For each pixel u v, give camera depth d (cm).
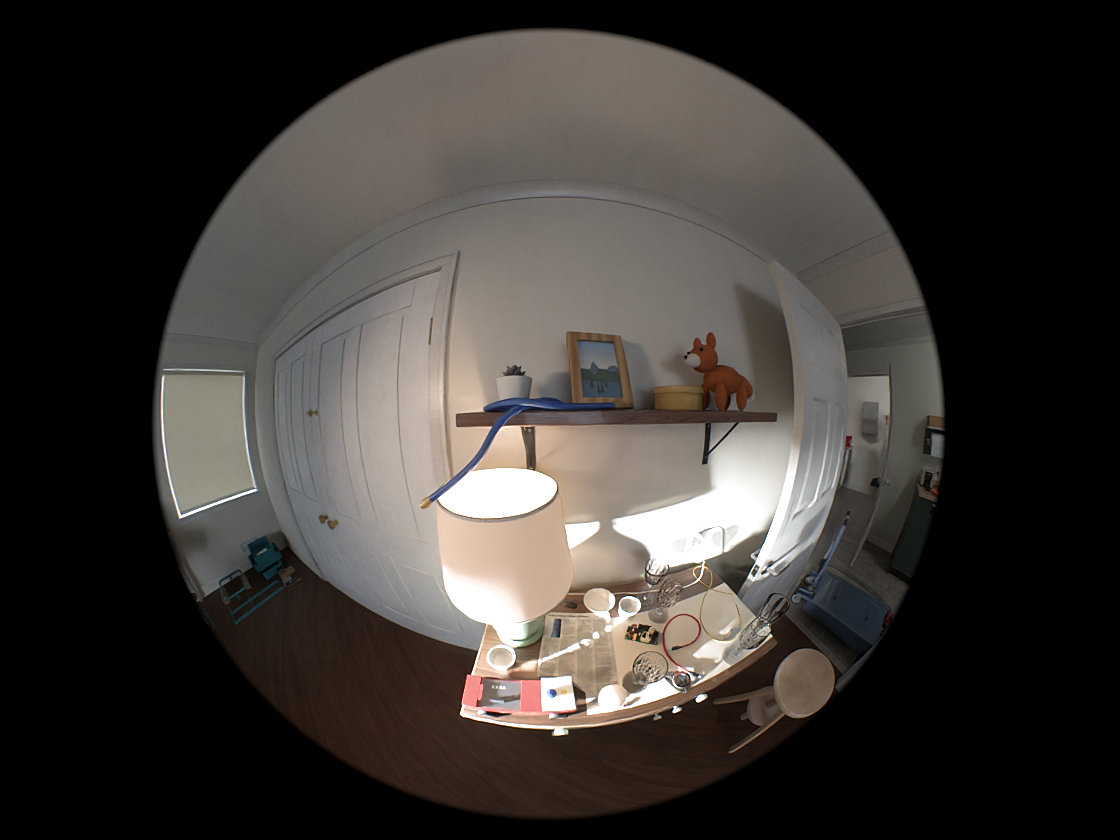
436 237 45.7
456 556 23.5
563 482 52.9
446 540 24.6
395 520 56.5
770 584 33.4
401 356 51.4
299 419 54.3
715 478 52.1
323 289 46.8
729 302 45.8
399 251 46.0
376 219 34.6
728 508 53.3
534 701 13.7
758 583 32.4
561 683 17.7
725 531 54.3
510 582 22.8
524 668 25.1
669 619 34.6
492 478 45.6
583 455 52.1
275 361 50.7
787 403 48.4
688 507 53.2
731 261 43.3
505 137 17.4
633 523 53.9
